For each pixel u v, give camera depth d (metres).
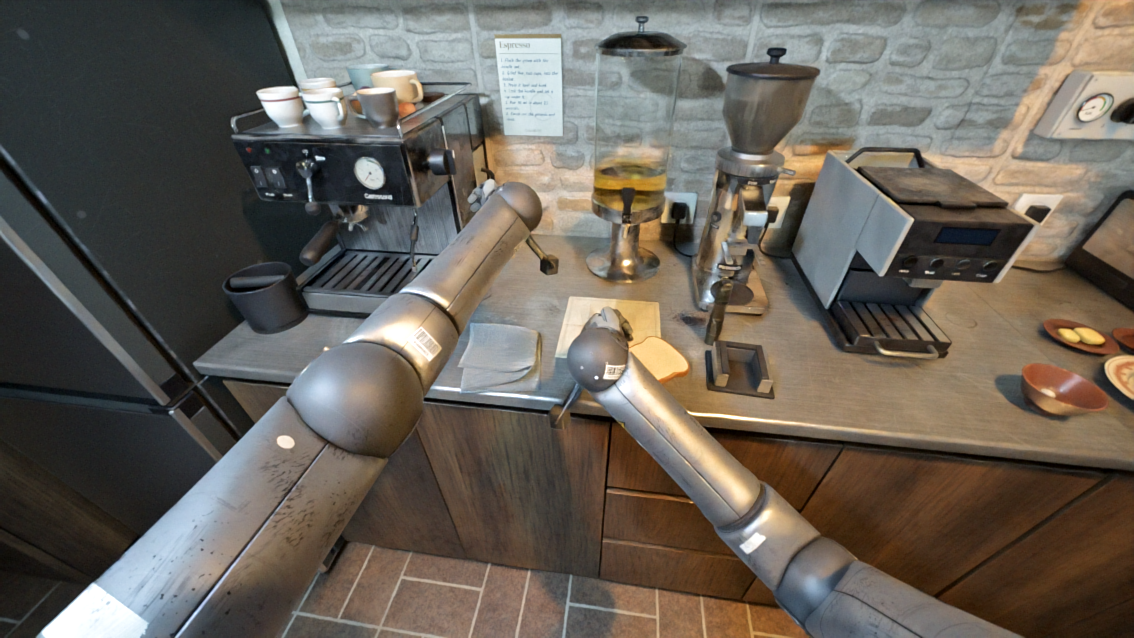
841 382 0.726
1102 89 0.781
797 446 0.721
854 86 0.877
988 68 0.831
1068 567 0.833
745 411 0.678
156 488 1.035
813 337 0.822
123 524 1.270
